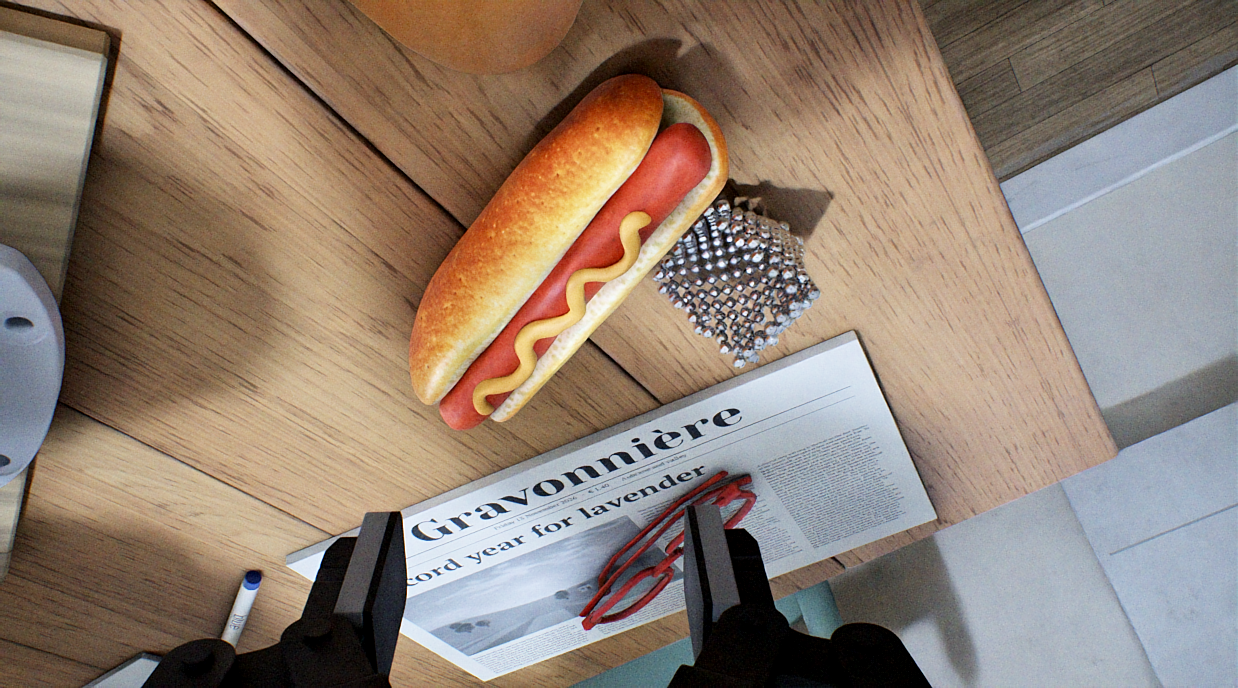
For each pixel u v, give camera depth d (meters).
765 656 0.188
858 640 0.190
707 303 0.435
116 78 0.330
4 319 0.367
